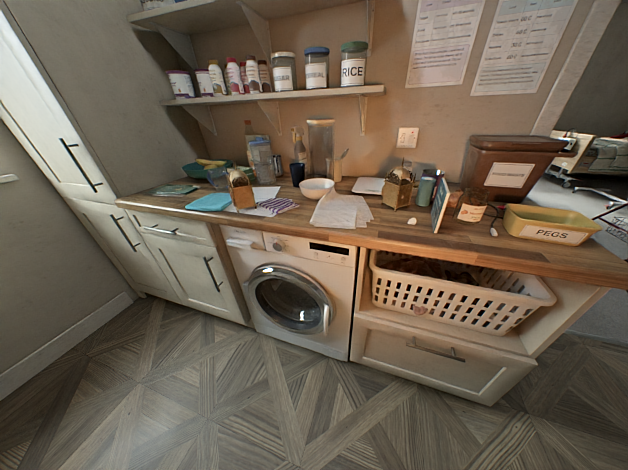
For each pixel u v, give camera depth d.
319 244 0.703
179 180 1.125
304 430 0.865
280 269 0.807
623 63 3.007
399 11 0.723
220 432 0.868
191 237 0.869
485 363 0.701
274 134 1.107
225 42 0.952
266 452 0.812
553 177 3.704
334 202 0.763
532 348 0.631
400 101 0.854
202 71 0.935
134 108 0.912
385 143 0.954
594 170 2.918
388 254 1.038
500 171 0.681
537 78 0.698
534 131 0.760
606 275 0.421
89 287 1.258
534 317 0.640
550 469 0.753
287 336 1.148
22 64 0.666
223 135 1.212
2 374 0.989
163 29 0.885
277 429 0.870
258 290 0.941
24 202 0.987
